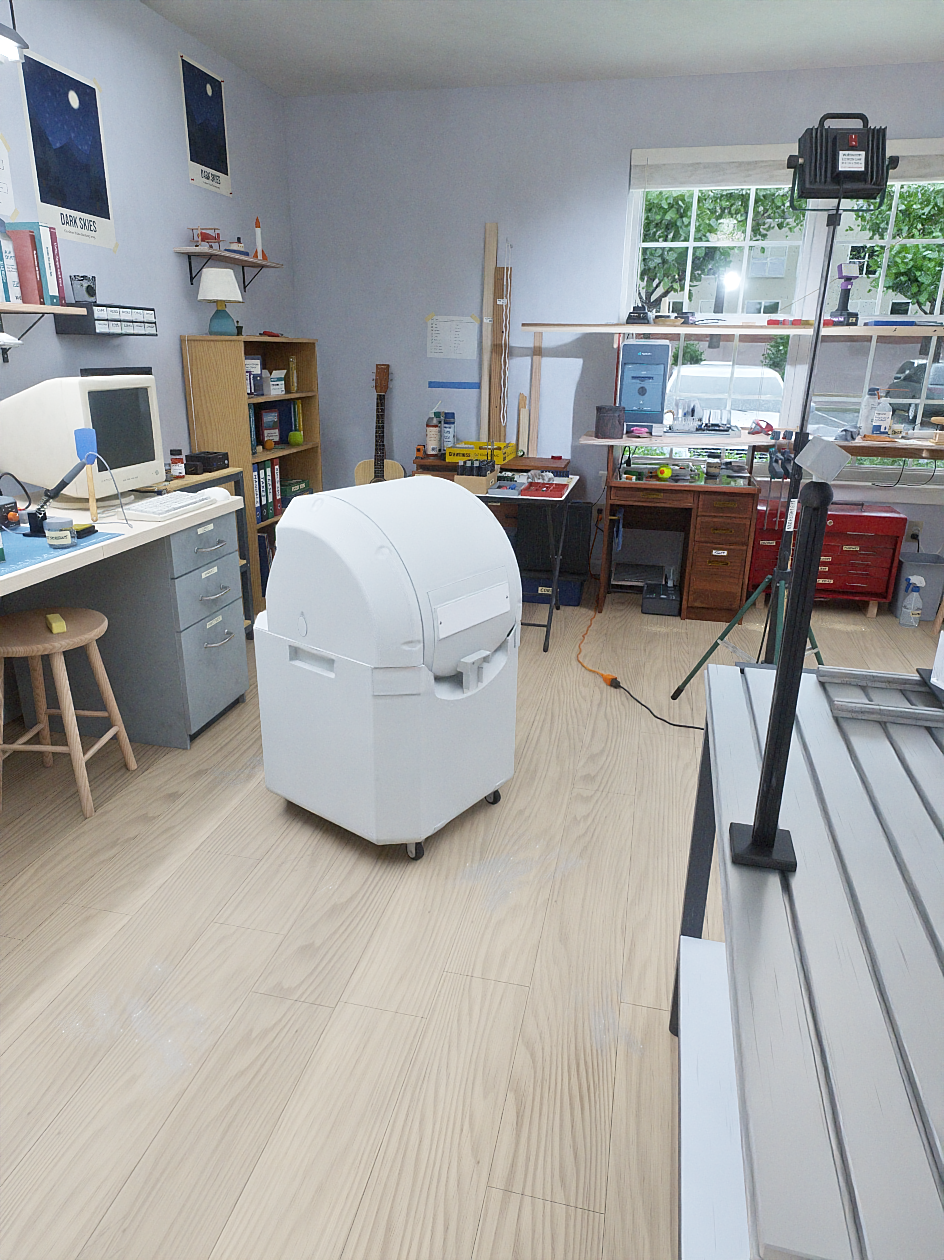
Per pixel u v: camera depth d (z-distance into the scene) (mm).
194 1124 1327
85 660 2524
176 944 1722
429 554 1831
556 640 3552
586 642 3534
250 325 4069
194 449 3620
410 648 1767
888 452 4019
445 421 4355
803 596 730
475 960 1690
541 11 3087
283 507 4096
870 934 709
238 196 3854
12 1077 1406
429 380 4492
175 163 3355
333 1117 1342
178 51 3309
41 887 1895
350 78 3894
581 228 4079
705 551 3713
